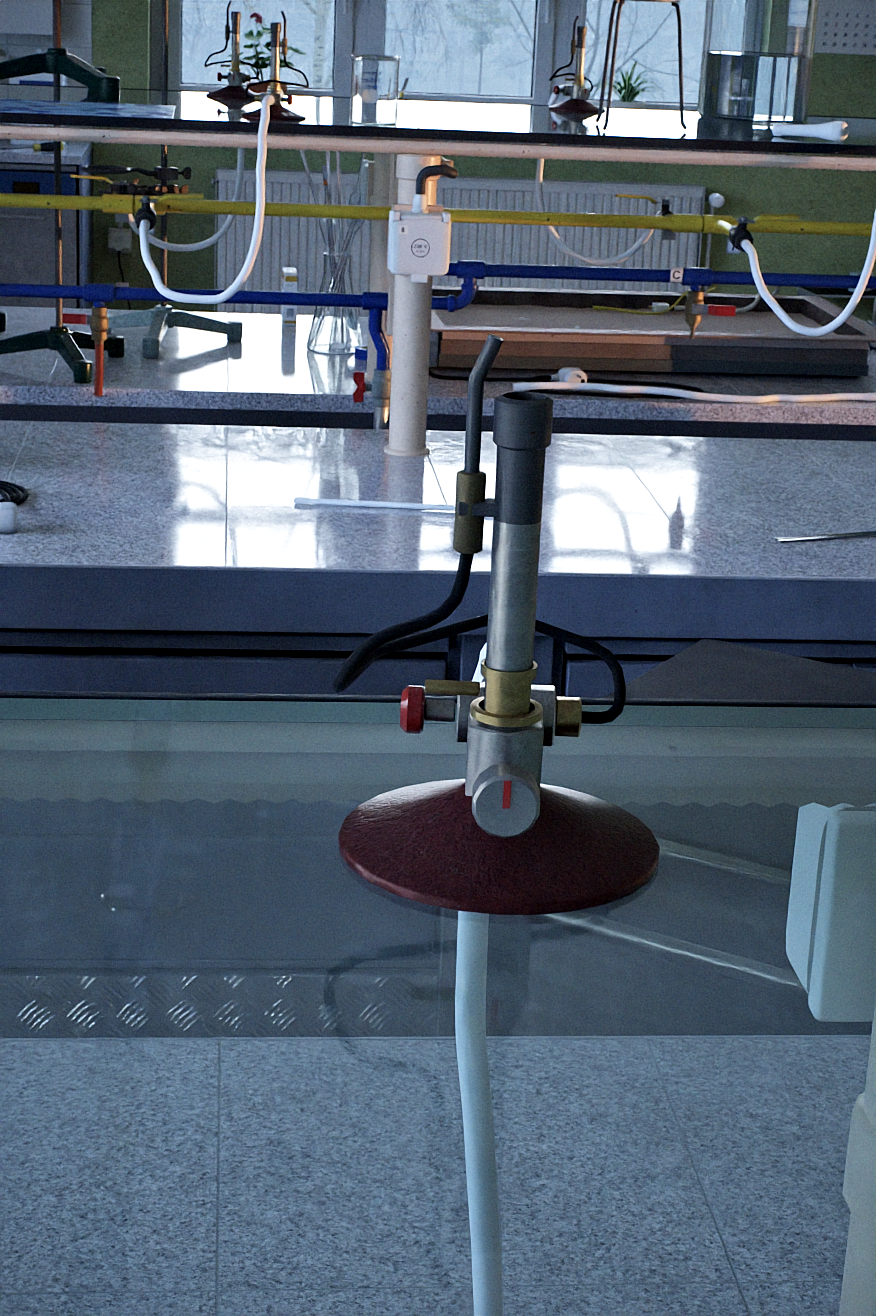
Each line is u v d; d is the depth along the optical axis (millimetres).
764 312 4385
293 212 3434
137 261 8089
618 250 8120
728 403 3753
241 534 2789
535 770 629
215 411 3667
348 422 3694
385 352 3517
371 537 2804
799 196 8240
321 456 3230
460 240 8055
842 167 3201
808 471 3279
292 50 7914
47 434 3289
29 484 2989
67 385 3647
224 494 2985
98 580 2632
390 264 3114
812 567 2760
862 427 3780
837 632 2741
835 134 3224
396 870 613
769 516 3003
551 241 8080
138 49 7855
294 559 2688
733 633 2728
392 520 2891
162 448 3234
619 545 2821
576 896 604
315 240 7999
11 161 7315
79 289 3442
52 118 3079
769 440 3479
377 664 2724
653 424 3744
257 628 2669
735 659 2449
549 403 599
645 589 2700
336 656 2999
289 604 2664
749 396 3761
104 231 8044
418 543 2786
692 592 2707
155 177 3961
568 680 2755
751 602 2718
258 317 4383
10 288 3431
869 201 8270
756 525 2952
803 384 3952
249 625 2667
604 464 3263
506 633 617
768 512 3025
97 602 2641
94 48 7840
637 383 3876
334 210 3439
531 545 610
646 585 2698
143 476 3062
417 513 2932
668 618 2714
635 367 3958
